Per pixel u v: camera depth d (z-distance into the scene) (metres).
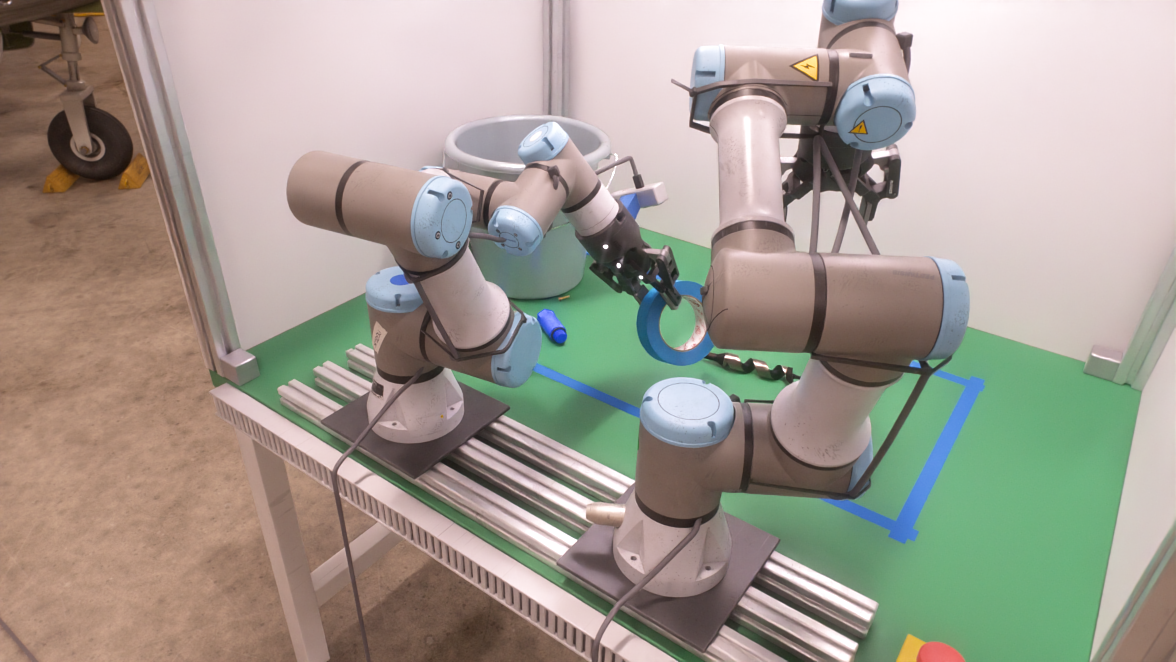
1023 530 0.940
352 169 0.720
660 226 1.649
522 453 1.027
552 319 1.284
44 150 4.235
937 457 1.051
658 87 1.513
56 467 2.102
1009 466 1.039
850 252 1.418
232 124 1.101
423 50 1.338
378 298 0.917
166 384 2.431
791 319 0.537
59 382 2.431
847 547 0.912
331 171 0.723
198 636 1.662
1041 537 0.931
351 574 1.051
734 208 0.588
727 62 0.639
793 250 0.567
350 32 1.208
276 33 1.110
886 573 0.880
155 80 0.968
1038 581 0.875
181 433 2.230
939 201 1.288
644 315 1.070
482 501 0.923
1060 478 1.021
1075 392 1.186
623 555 0.819
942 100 1.222
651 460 0.750
